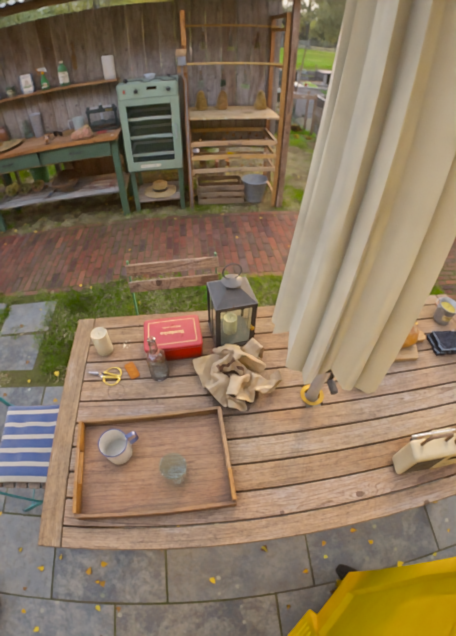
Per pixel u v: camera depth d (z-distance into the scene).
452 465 0.826
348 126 0.433
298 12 1.999
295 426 0.958
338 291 0.550
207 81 2.852
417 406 0.980
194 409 0.966
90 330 1.239
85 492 0.808
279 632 1.023
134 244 2.941
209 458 0.888
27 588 1.109
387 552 1.219
